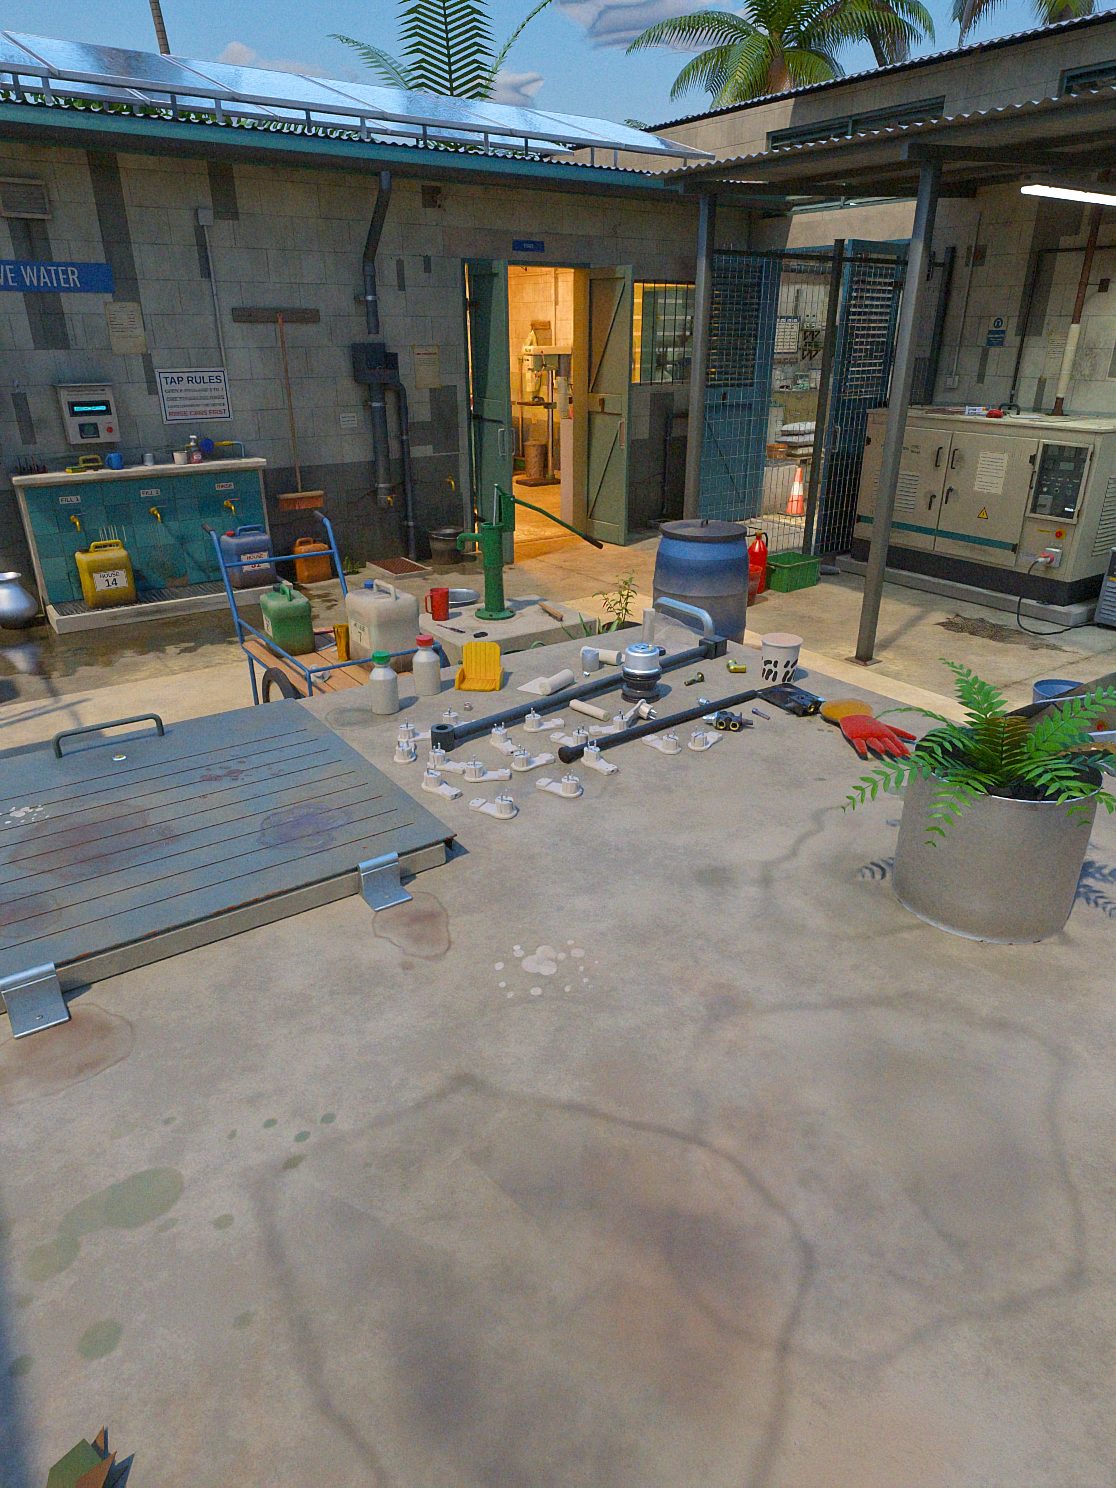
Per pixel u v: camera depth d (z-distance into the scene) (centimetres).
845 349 708.6
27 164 534.9
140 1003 116.6
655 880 142.6
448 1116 99.9
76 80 566.7
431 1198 90.5
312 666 409.5
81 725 444.6
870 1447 70.4
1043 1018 114.2
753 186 557.3
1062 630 580.7
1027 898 124.7
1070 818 120.5
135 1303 80.8
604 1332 78.5
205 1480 68.4
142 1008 115.7
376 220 620.2
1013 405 630.8
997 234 663.5
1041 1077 105.2
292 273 634.5
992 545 624.0
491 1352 76.9
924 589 669.9
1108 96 360.7
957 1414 72.6
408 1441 70.8
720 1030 112.2
